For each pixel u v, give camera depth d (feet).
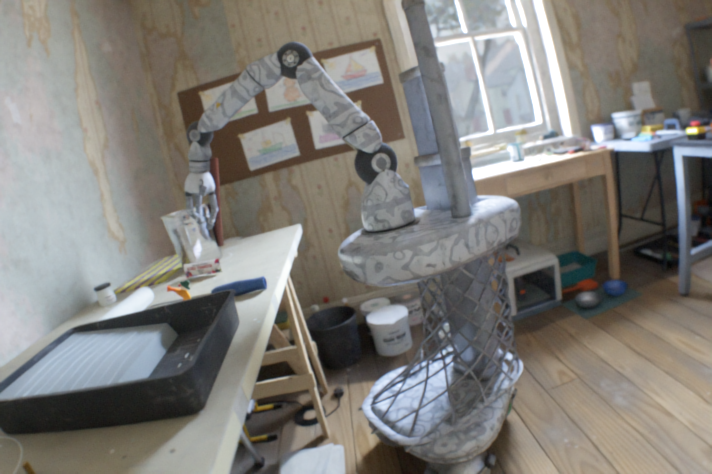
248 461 4.477
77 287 3.658
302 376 4.640
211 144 7.128
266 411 5.551
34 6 3.382
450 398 3.365
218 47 6.813
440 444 3.065
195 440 1.197
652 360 4.104
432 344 6.387
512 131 7.801
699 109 7.480
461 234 2.849
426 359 3.851
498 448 3.740
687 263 4.953
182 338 2.154
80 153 4.197
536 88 7.651
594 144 7.138
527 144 7.589
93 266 4.048
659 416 3.221
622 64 7.212
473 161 7.336
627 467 2.828
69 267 3.600
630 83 7.299
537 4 7.020
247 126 7.106
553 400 4.173
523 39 7.446
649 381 3.785
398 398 3.871
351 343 6.335
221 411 1.356
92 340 2.024
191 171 3.334
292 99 7.057
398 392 3.778
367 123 3.086
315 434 4.841
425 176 3.637
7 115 2.940
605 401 3.811
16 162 3.026
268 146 7.193
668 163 7.690
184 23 6.677
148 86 6.657
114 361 1.734
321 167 7.340
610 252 6.494
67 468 1.080
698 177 7.806
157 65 6.796
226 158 7.193
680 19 7.031
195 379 1.365
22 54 3.192
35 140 3.358
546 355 5.099
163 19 6.630
